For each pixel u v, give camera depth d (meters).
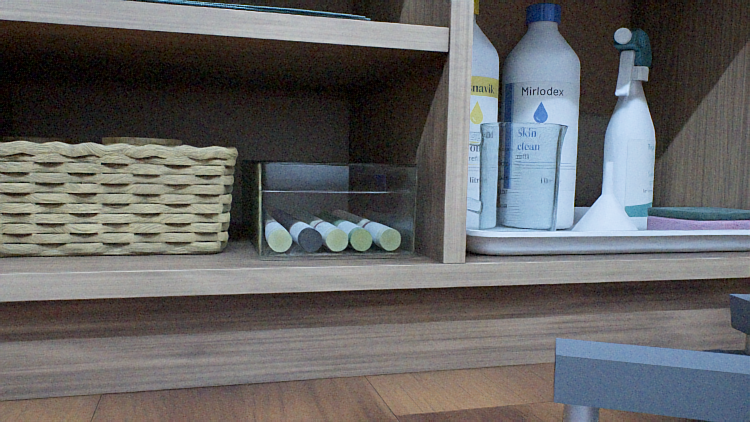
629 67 0.716
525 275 0.505
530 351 0.544
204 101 0.754
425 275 0.482
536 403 0.457
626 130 0.723
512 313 0.537
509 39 0.833
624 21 0.876
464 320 0.526
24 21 0.401
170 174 0.520
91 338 0.450
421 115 0.535
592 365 0.271
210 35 0.433
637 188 0.726
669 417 0.437
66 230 0.475
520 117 0.720
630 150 0.722
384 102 0.641
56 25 0.411
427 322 0.517
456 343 0.525
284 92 0.761
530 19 0.735
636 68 0.735
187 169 0.491
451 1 0.473
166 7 0.422
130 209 0.484
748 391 0.256
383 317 0.507
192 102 0.751
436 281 0.485
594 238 0.548
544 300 0.544
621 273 0.529
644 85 0.852
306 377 0.494
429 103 0.517
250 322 0.479
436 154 0.501
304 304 0.489
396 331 0.511
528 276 0.506
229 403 0.443
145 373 0.462
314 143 0.793
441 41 0.475
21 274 0.409
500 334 0.536
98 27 0.414
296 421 0.416
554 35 0.724
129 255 0.492
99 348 0.452
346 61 0.533
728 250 0.593
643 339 0.574
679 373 0.262
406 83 0.573
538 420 0.426
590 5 0.860
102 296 0.423
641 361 0.268
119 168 0.479
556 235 0.530
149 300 0.458
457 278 0.490
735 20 0.708
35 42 0.476
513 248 0.530
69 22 0.407
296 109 0.784
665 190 0.814
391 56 0.502
